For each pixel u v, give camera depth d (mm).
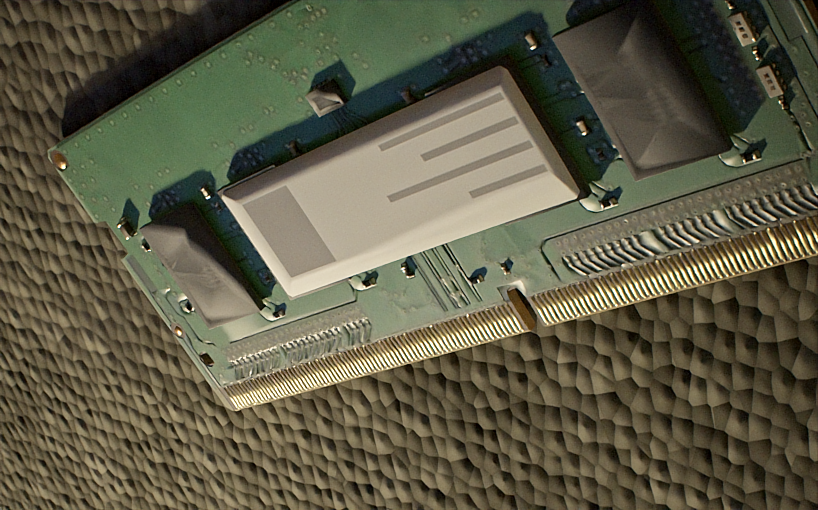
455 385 114
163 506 153
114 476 155
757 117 81
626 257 94
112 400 145
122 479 154
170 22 105
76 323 139
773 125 80
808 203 83
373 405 122
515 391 111
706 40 79
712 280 91
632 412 105
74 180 122
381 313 111
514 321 103
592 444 110
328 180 103
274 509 141
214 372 129
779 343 93
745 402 98
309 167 103
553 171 91
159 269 123
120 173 118
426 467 123
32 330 145
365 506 132
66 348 143
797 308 90
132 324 134
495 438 115
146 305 131
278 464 135
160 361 135
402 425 121
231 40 101
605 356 103
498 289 102
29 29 115
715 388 99
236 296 118
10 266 139
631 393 104
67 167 121
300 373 122
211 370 129
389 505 130
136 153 115
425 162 97
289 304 116
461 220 98
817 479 98
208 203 114
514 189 94
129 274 129
